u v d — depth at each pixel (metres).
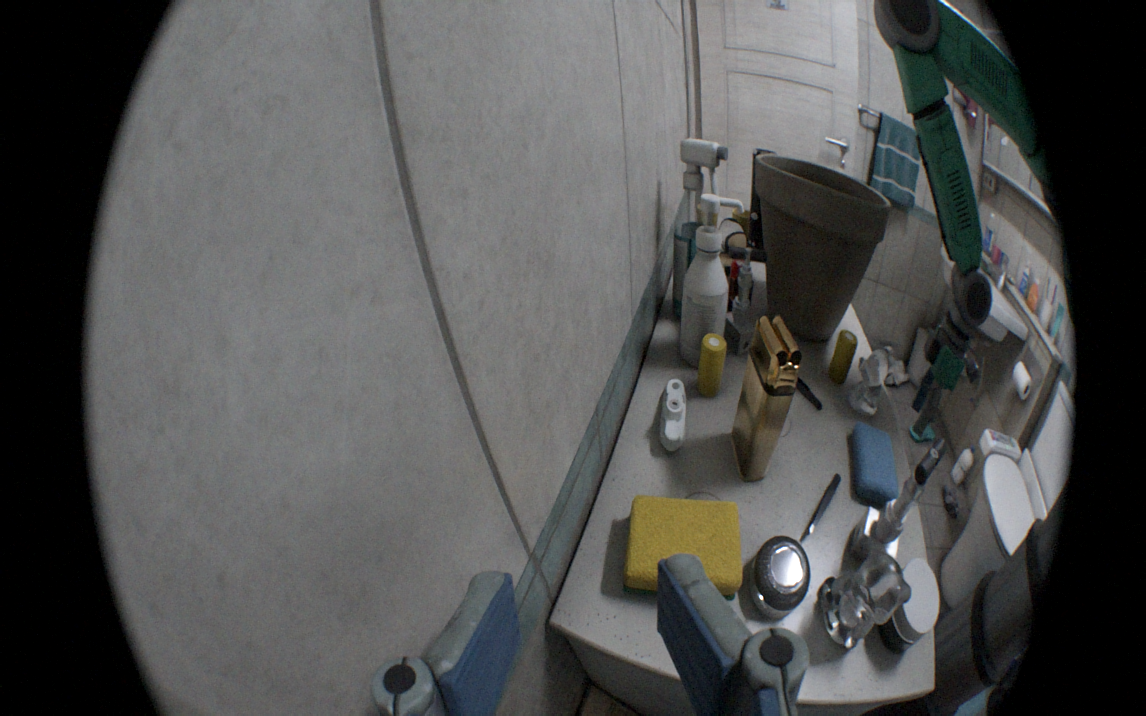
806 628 0.185
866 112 0.851
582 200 0.206
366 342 0.081
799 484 0.280
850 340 0.325
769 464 0.285
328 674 0.063
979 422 0.587
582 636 0.228
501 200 0.130
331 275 0.066
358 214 0.071
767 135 1.169
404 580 0.101
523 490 0.184
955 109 0.446
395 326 0.091
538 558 0.214
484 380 0.139
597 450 0.309
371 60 0.059
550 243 0.176
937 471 0.797
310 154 0.052
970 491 0.587
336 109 0.055
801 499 0.268
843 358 0.337
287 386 0.057
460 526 0.132
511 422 0.164
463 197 0.109
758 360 0.258
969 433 0.667
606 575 0.263
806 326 0.414
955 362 0.219
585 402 0.263
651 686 0.301
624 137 0.270
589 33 0.175
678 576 0.076
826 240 0.316
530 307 0.166
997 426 0.432
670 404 0.342
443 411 0.117
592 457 0.297
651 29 0.322
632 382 0.418
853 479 0.261
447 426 0.120
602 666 0.328
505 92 0.117
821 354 0.404
